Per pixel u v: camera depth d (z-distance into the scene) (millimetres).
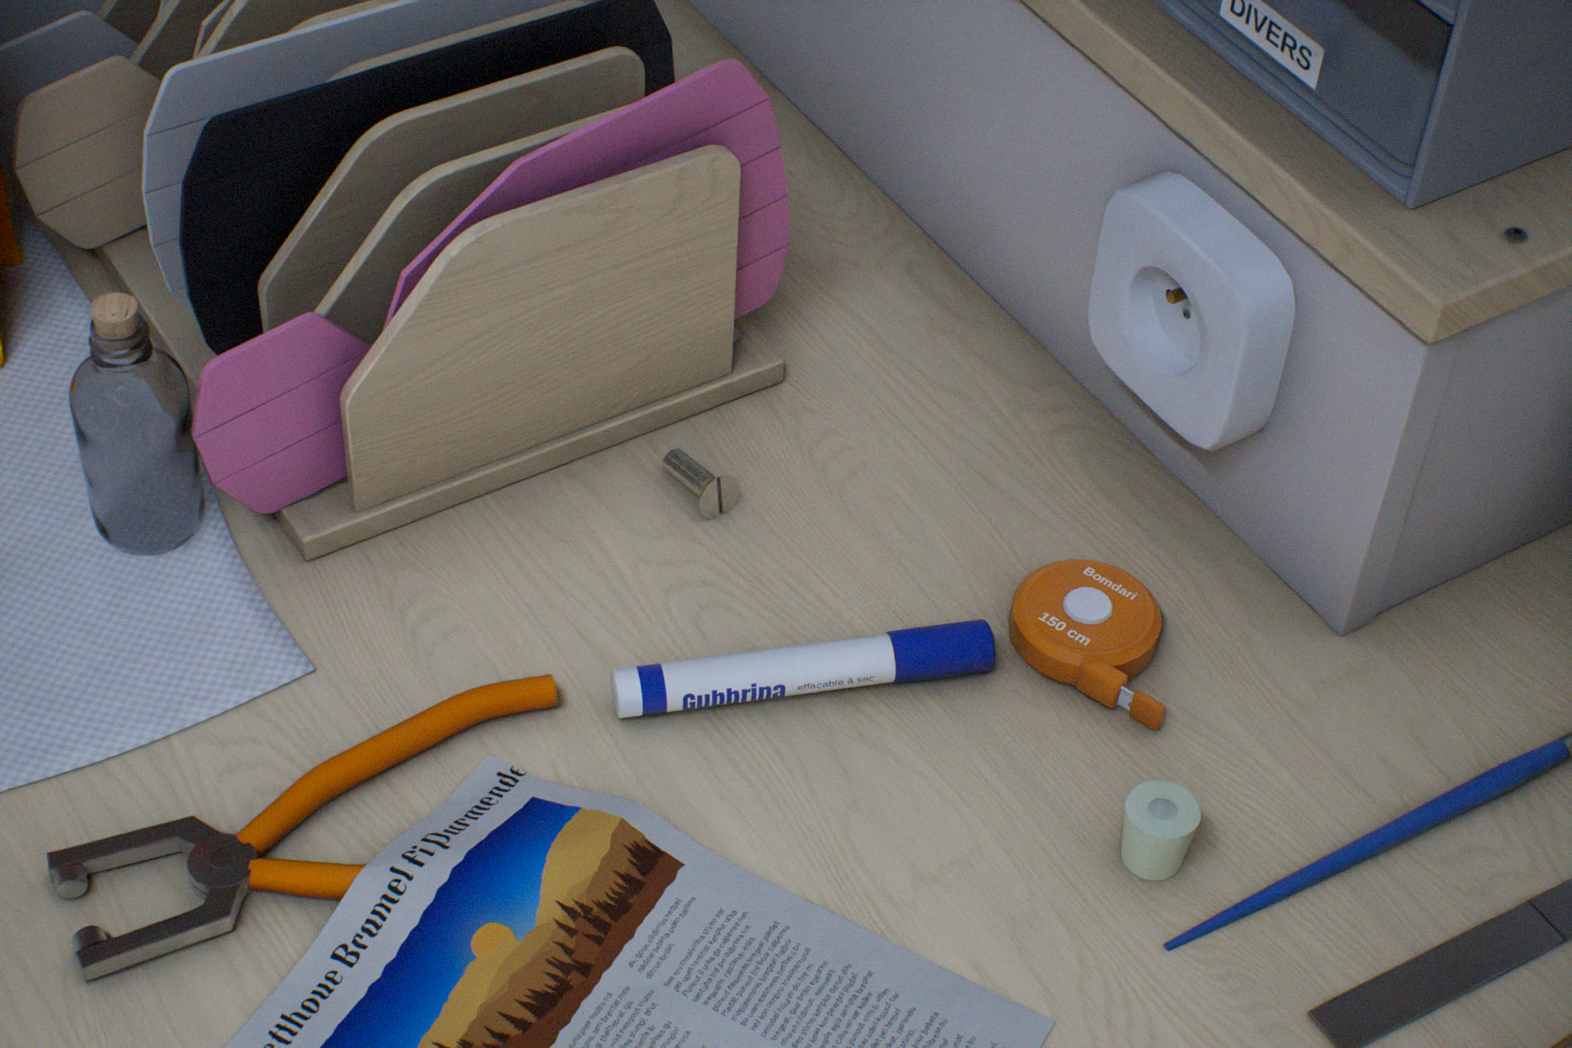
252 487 900
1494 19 785
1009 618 911
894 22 1025
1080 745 871
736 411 981
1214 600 923
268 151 897
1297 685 895
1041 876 831
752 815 843
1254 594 926
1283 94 864
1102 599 895
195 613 892
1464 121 811
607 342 929
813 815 844
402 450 907
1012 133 980
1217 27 890
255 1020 776
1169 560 936
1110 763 866
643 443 966
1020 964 806
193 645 881
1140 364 920
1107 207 902
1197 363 890
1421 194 825
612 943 802
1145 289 916
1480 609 926
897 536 938
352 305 897
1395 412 841
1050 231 981
